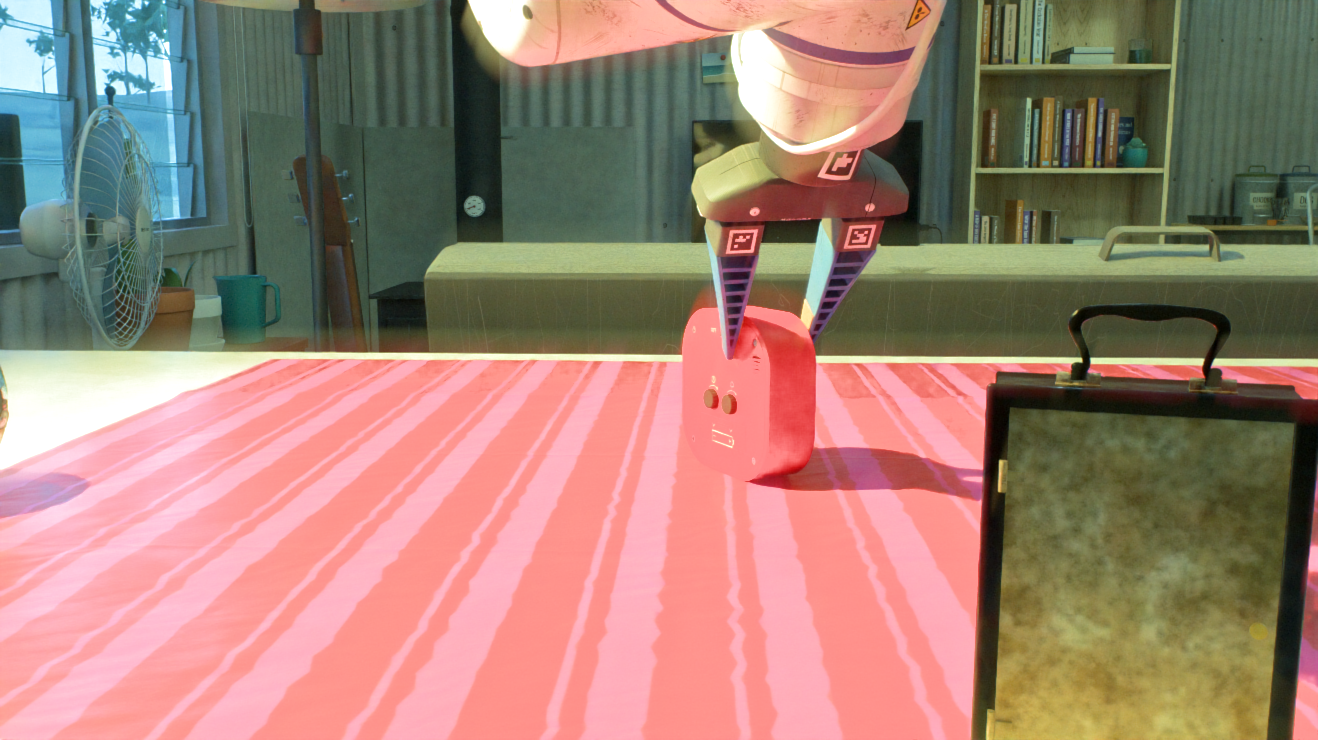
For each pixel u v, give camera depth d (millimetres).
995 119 4101
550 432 952
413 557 636
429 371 1250
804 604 569
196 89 3194
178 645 519
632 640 525
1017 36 4072
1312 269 1474
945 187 4404
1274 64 7339
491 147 3886
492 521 705
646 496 762
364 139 4438
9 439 930
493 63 3855
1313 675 488
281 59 3693
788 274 1494
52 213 2023
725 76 4371
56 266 2413
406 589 589
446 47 4402
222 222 3280
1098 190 4360
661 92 4405
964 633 533
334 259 2111
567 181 4430
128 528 687
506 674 489
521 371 1250
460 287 1501
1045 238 4220
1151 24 4201
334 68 4215
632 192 4425
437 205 4465
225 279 2743
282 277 3615
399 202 4470
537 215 4455
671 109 4408
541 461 853
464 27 3809
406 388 1150
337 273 2119
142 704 461
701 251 1558
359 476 812
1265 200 7208
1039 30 4053
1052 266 1491
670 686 478
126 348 2105
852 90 614
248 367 1282
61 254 2044
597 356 1361
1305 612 558
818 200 694
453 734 437
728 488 781
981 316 1485
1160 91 4112
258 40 3525
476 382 1183
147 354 1375
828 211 701
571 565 622
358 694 470
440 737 434
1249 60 7341
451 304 1509
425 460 856
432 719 449
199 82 3197
